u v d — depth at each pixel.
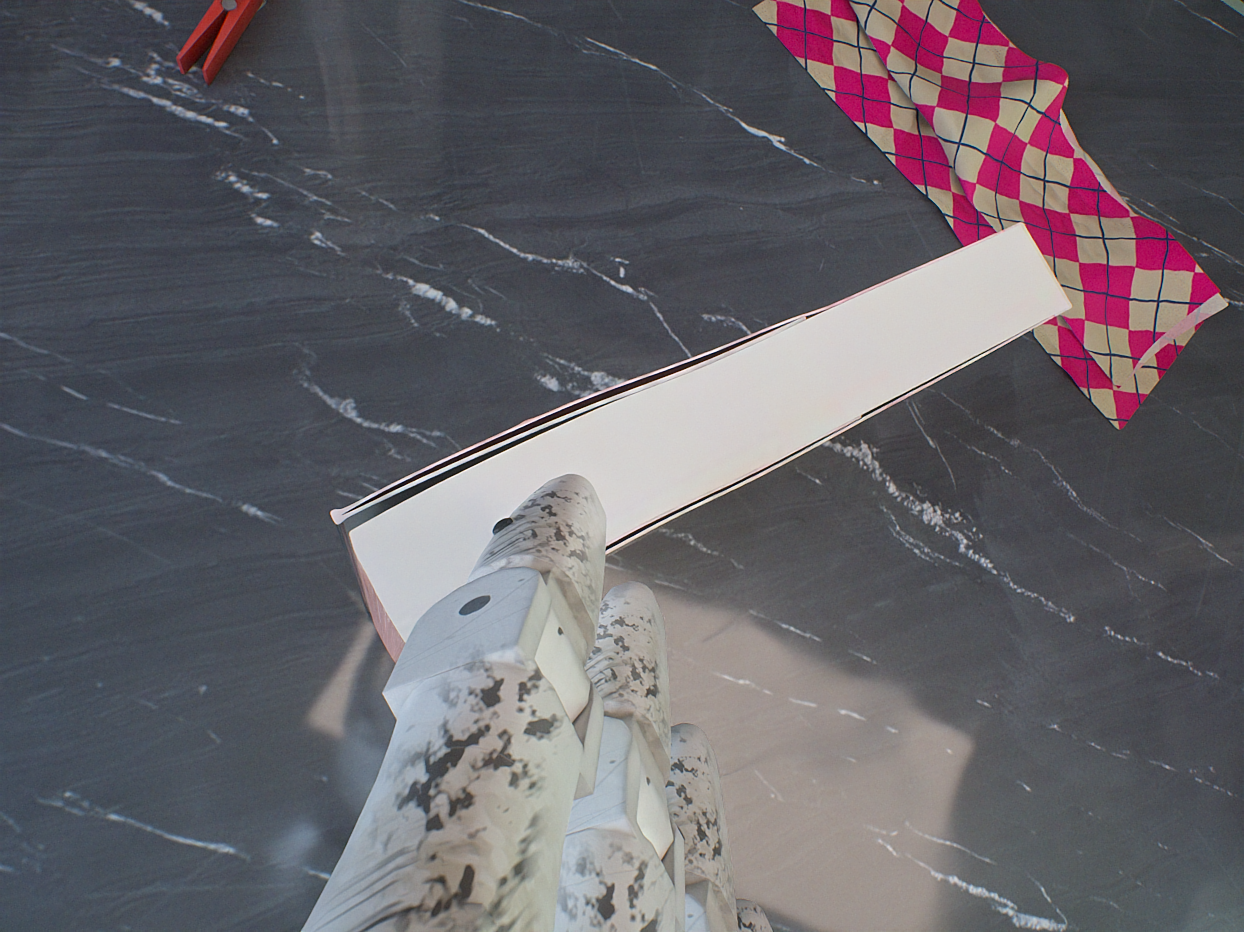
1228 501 0.441
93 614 0.287
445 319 0.347
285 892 0.282
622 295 0.372
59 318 0.307
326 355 0.331
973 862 0.352
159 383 0.311
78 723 0.278
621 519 0.126
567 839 0.068
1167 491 0.431
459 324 0.349
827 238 0.410
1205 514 0.435
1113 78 0.499
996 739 0.369
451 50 0.379
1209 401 0.455
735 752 0.336
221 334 0.321
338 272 0.340
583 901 0.062
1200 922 0.375
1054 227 0.445
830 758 0.346
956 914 0.345
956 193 0.438
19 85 0.323
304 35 0.361
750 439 0.135
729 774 0.334
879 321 0.147
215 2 0.342
